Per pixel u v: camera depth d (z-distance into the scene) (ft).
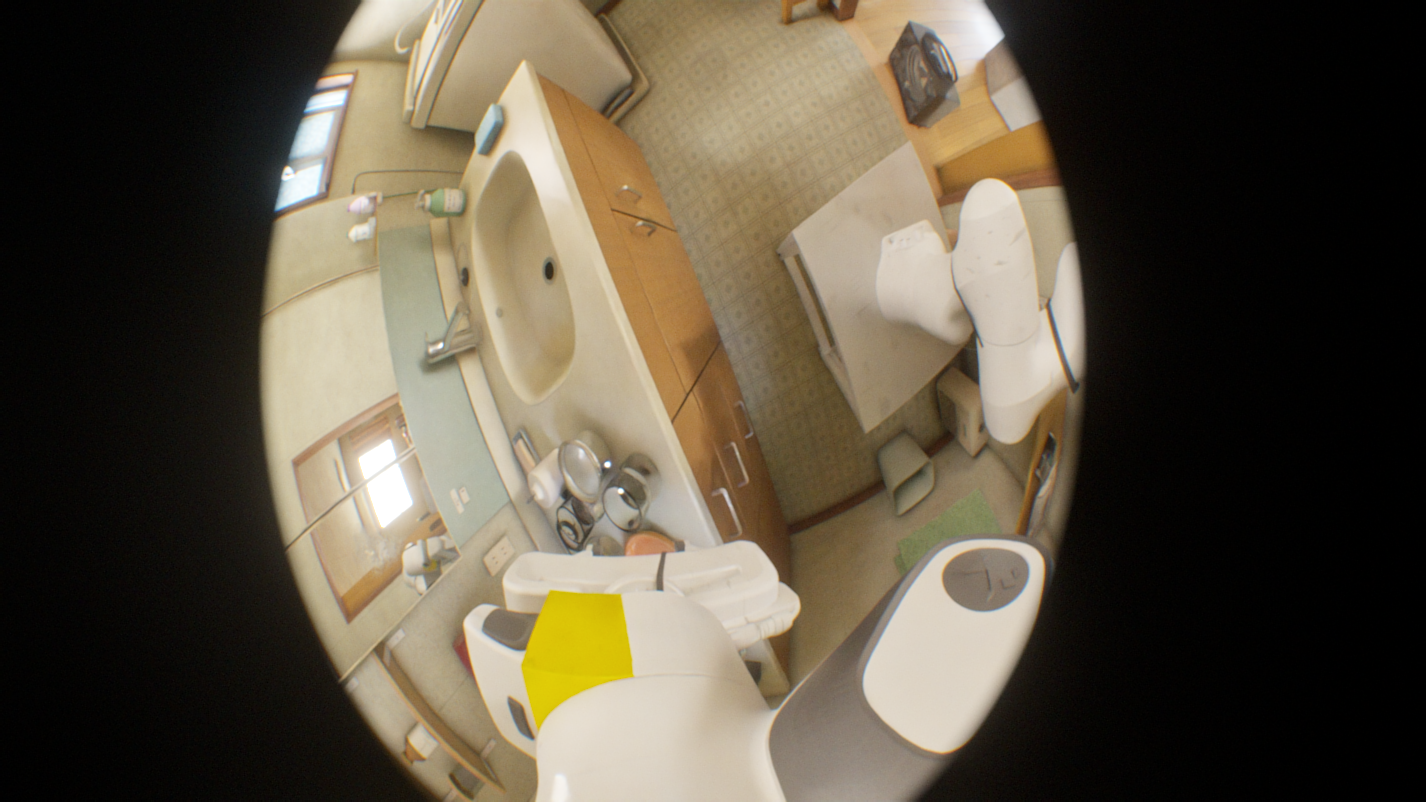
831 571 2.795
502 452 2.033
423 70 0.997
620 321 1.444
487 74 1.635
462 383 1.860
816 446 3.639
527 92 1.310
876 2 1.423
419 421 1.381
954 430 2.181
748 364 3.779
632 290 1.760
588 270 1.430
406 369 1.356
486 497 1.754
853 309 1.510
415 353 1.466
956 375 2.211
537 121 1.335
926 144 1.936
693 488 1.540
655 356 1.749
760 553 0.561
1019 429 0.267
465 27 0.970
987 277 0.354
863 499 3.314
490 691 0.170
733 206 3.361
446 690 0.678
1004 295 0.290
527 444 1.946
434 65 1.007
